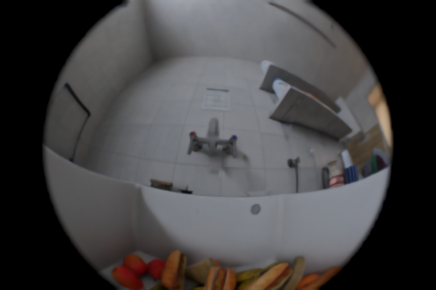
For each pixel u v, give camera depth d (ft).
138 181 1.168
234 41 2.582
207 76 2.343
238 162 1.419
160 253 0.593
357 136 1.602
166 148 1.422
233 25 1.841
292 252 0.433
